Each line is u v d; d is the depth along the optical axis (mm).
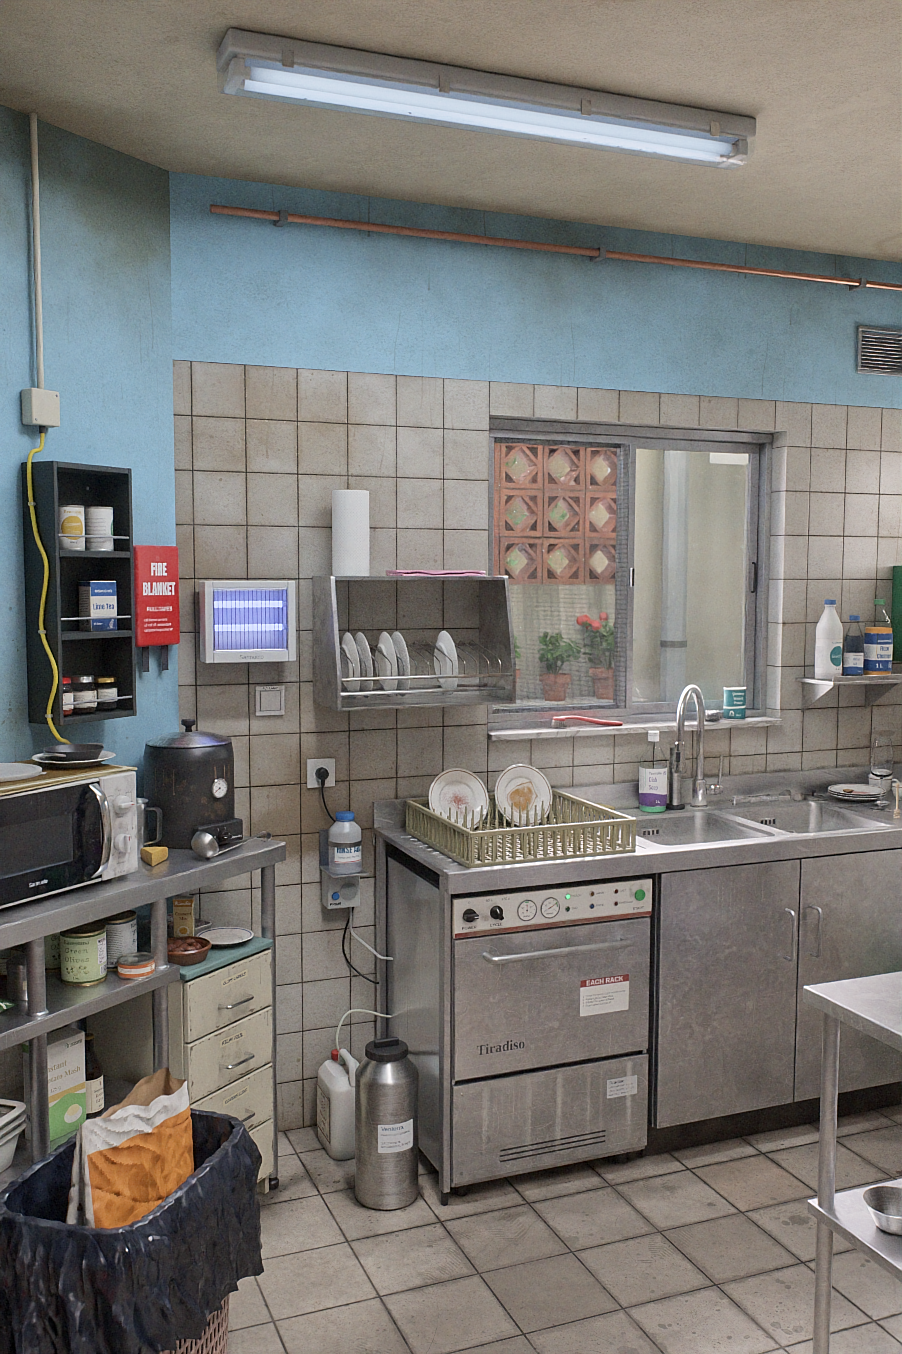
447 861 3264
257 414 3431
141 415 3243
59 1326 2134
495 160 3195
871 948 3646
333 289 3483
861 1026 2235
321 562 3537
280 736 3534
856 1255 2985
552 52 2532
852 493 4232
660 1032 3386
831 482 4195
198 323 3349
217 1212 2352
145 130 2985
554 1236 3067
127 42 2490
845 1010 2275
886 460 4276
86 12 2357
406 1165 3194
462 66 2603
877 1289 2843
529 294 3713
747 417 4044
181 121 2925
